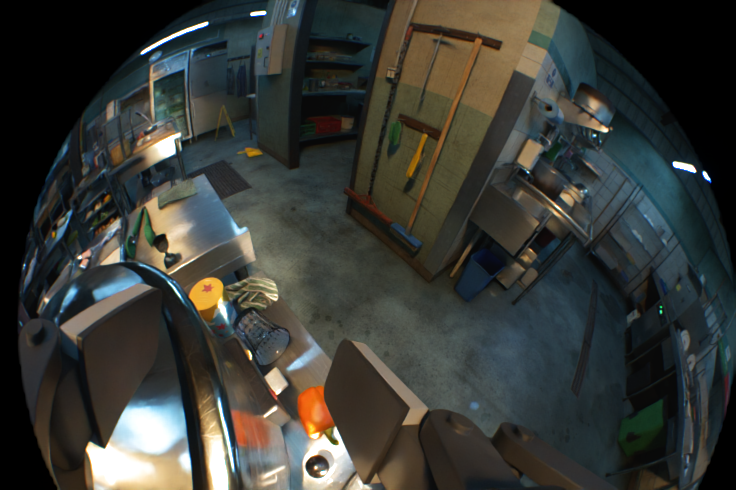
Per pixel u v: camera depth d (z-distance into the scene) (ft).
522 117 2.374
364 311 4.999
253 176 7.038
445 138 3.377
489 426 4.209
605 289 8.743
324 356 1.599
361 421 0.173
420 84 2.911
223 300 1.278
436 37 1.983
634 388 5.158
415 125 3.552
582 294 7.617
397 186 4.821
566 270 8.166
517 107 2.164
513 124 2.400
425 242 5.169
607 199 7.742
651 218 5.819
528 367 5.133
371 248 6.020
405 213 5.115
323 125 8.407
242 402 0.622
